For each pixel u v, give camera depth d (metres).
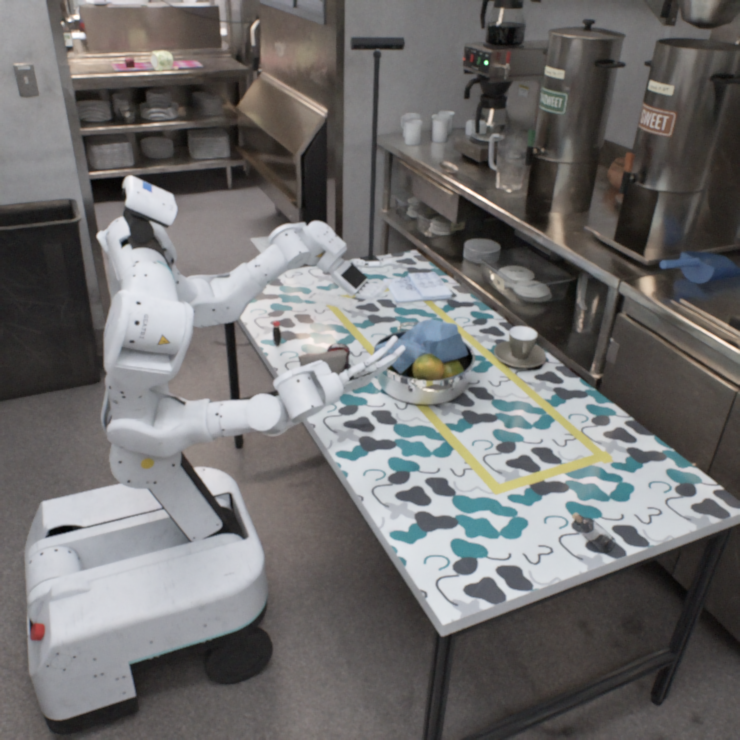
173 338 1.362
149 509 2.010
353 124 3.379
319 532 2.483
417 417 1.855
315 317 2.302
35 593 1.771
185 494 1.829
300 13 3.778
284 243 1.905
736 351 1.771
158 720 1.890
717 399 1.865
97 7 5.062
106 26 5.141
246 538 1.991
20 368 3.041
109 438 1.516
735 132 2.188
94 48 5.178
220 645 1.862
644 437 1.809
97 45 5.176
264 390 3.214
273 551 2.403
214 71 5.001
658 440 1.800
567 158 2.463
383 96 3.370
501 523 1.536
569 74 2.335
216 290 1.938
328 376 1.554
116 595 1.755
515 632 2.155
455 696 1.972
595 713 1.941
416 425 1.826
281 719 1.902
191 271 4.257
